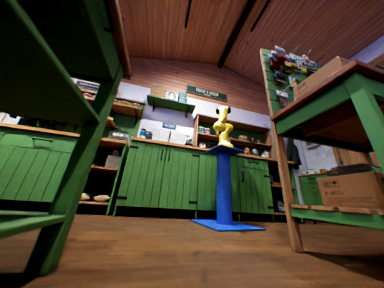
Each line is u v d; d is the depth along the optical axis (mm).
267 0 2282
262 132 2973
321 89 701
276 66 1156
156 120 2530
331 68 691
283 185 847
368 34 2267
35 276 373
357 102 571
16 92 406
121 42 586
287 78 1198
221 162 1552
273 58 1144
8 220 316
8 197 1307
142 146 1728
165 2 2172
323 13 2225
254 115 3195
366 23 2173
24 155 1446
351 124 836
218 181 1503
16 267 409
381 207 511
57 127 2066
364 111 547
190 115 2753
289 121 886
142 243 689
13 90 399
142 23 2375
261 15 2447
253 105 3298
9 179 1352
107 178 2006
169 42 2759
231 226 1264
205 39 2838
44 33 454
